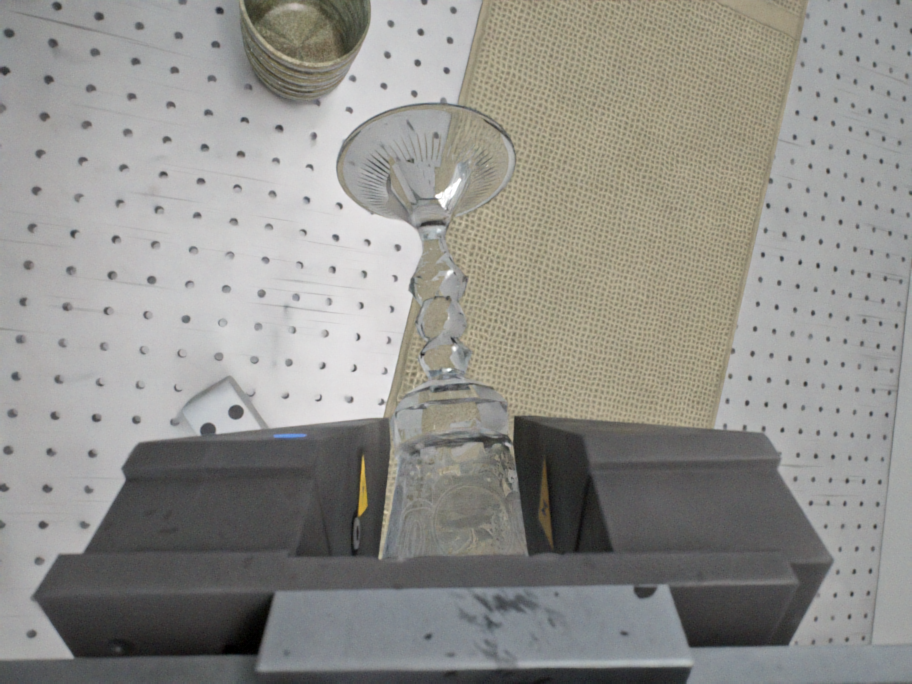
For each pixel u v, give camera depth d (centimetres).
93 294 42.1
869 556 67.6
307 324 46.8
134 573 6.3
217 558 6.5
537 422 12.5
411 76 48.9
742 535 7.1
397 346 49.2
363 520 12.0
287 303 46.3
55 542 41.8
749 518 7.3
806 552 6.9
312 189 46.6
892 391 67.9
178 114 43.4
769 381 62.3
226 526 7.3
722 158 58.9
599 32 54.0
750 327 61.0
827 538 65.4
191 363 44.2
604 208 54.7
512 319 52.1
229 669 6.0
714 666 6.0
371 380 48.6
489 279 51.3
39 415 41.2
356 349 48.1
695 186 57.9
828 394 64.8
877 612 67.8
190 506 7.5
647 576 6.2
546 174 52.7
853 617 67.1
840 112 64.0
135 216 42.7
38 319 41.0
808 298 63.4
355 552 10.8
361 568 6.3
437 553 14.7
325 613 5.9
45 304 41.1
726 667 6.0
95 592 6.1
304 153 46.4
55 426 41.6
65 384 41.7
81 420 42.1
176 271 43.7
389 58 48.8
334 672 5.5
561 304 53.6
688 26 57.1
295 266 47.6
